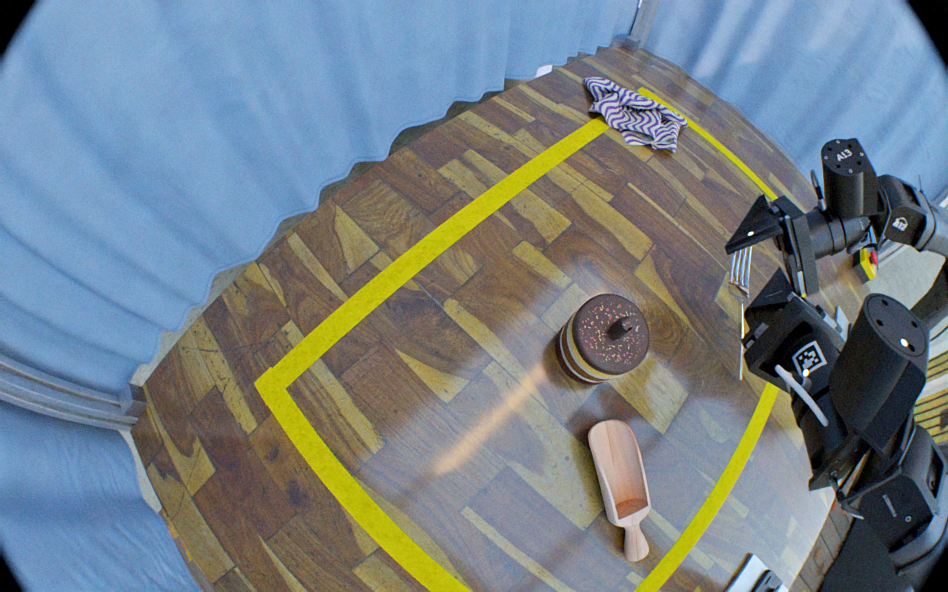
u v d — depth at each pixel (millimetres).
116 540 153
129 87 129
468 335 381
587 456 332
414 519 304
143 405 315
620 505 302
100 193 173
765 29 379
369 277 405
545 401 355
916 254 498
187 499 283
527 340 380
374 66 355
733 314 397
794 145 545
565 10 470
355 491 312
